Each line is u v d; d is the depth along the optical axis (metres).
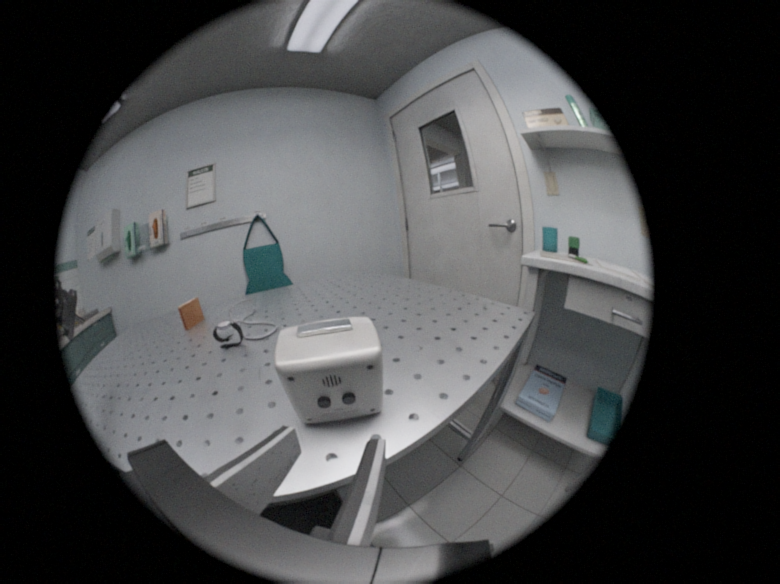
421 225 1.305
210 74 0.358
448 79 0.560
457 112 0.680
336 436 0.160
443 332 0.340
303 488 0.097
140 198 0.587
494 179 0.698
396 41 0.414
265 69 0.574
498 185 0.691
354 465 0.124
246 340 0.388
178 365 0.267
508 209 0.687
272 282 1.181
